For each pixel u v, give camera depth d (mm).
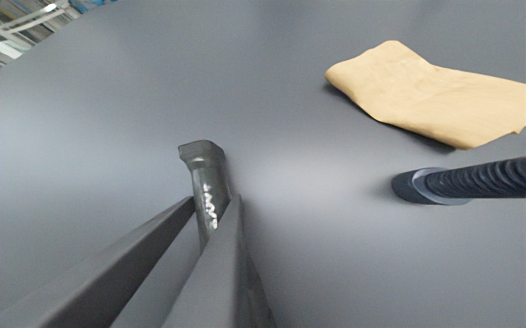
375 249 83
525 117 79
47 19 1029
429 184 74
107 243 114
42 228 132
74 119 206
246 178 118
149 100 193
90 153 167
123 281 51
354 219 92
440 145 102
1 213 150
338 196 99
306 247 90
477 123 84
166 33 288
